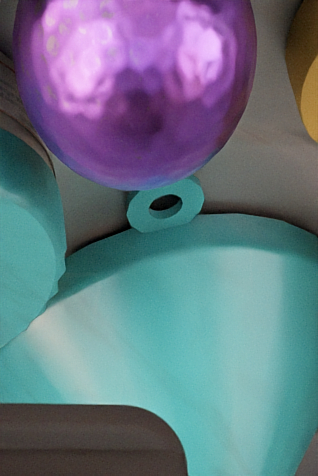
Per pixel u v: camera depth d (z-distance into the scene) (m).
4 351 0.321
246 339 0.314
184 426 0.312
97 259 0.310
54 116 0.225
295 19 0.272
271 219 0.320
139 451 0.099
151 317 0.308
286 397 0.322
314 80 0.270
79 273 0.311
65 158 0.232
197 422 0.312
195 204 0.306
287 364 0.321
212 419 0.312
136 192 0.299
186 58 0.218
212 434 0.313
